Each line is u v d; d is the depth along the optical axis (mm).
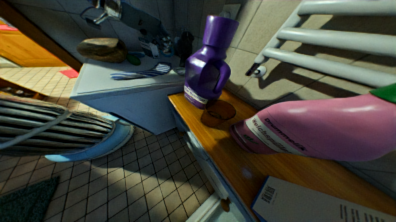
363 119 69
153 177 646
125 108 337
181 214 538
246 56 301
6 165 580
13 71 1279
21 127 315
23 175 559
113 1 190
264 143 155
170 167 706
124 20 229
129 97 300
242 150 216
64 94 1103
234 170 181
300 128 102
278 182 156
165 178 652
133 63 377
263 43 249
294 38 153
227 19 110
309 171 203
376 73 112
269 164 201
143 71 352
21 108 307
